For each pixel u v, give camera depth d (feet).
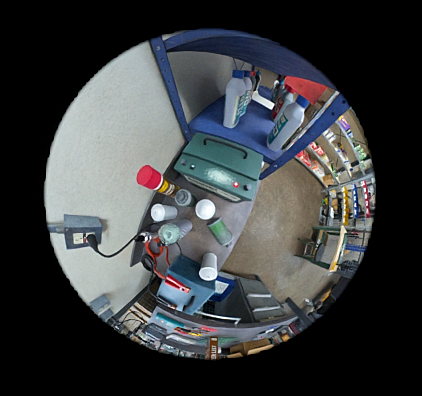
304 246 2.884
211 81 0.781
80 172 0.180
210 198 1.358
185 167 0.867
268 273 2.849
